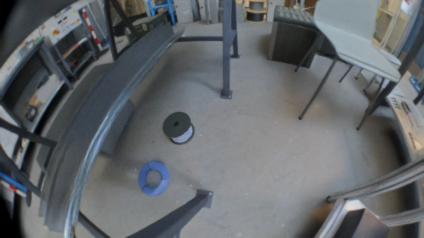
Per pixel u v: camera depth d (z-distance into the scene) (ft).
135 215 1.539
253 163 2.152
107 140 2.045
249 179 1.998
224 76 2.731
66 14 2.169
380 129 2.402
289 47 3.393
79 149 1.058
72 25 2.763
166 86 3.282
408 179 0.502
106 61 4.652
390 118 2.590
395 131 2.318
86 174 0.989
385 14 5.549
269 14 5.967
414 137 1.306
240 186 1.935
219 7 6.687
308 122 2.602
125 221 1.439
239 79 3.372
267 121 2.632
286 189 1.875
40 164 1.467
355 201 1.230
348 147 2.216
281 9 3.446
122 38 6.378
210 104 2.898
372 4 1.463
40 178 0.685
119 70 1.841
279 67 3.705
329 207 1.616
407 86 3.744
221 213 1.691
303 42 3.150
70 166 0.879
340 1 1.787
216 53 4.170
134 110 2.829
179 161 2.162
